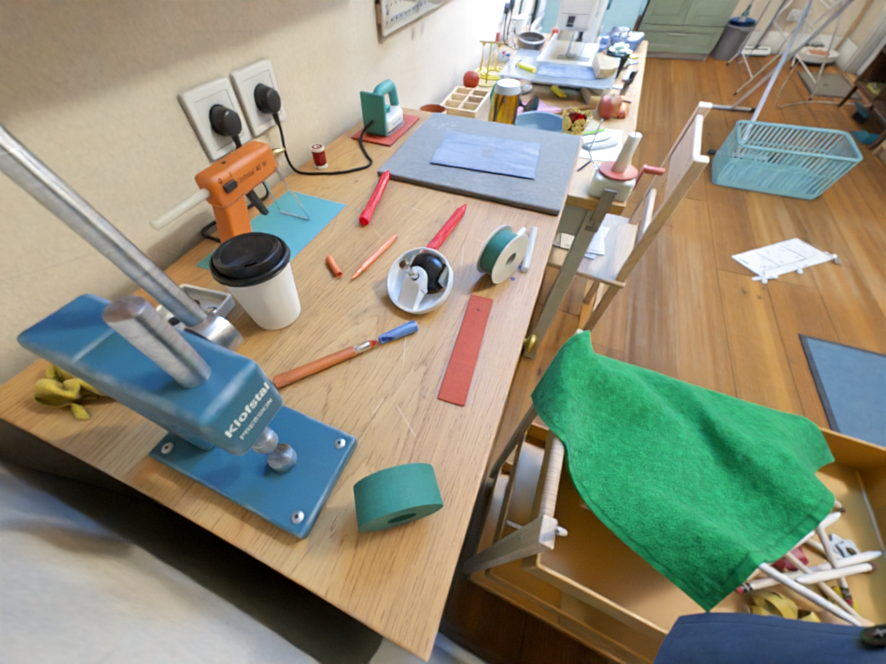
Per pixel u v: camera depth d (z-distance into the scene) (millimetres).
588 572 428
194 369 172
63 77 357
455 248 511
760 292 1696
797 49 2371
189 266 487
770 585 419
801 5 3619
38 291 389
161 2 411
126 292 468
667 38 3792
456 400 357
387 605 257
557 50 1350
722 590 329
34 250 376
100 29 372
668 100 3199
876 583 429
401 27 873
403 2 819
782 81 3395
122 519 402
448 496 302
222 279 337
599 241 1213
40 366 386
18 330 385
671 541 354
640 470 417
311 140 699
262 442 251
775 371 1422
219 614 270
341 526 288
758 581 421
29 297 384
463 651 801
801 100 3108
